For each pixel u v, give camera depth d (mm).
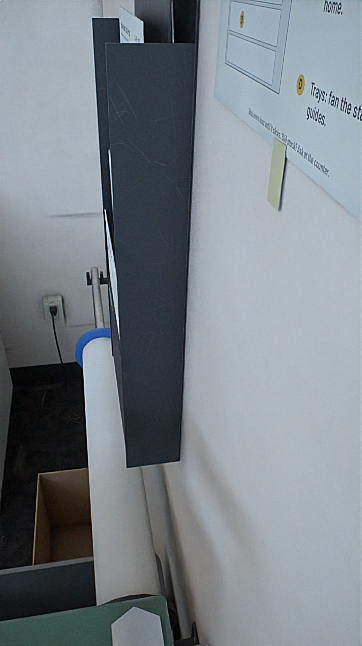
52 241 1914
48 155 1728
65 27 1517
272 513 325
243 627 428
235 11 308
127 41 523
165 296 544
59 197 1821
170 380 617
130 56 403
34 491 1821
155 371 604
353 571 220
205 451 526
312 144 222
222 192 377
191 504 646
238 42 307
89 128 1703
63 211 1854
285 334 277
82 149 1739
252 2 278
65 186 1802
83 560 977
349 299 205
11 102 1609
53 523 1680
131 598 671
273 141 265
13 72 1561
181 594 830
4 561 1601
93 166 1780
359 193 187
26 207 1819
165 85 421
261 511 349
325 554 248
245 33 294
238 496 408
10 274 1960
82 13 1504
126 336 565
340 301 212
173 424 663
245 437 373
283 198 263
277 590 328
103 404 994
